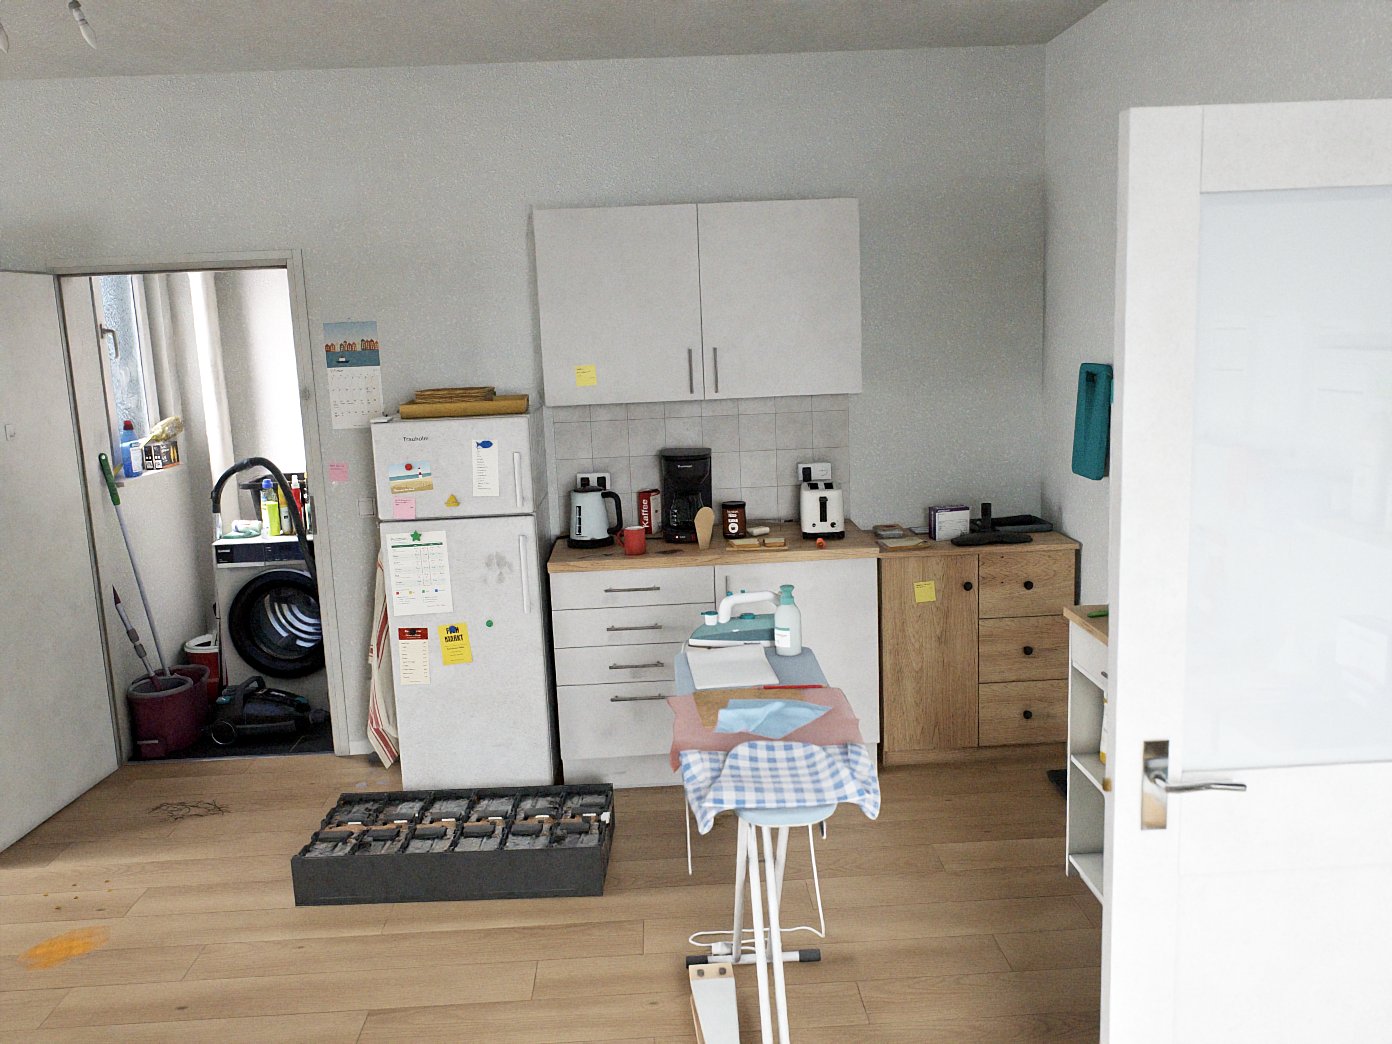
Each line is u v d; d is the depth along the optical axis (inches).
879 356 185.29
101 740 185.54
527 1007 119.34
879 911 135.52
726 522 176.35
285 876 150.51
